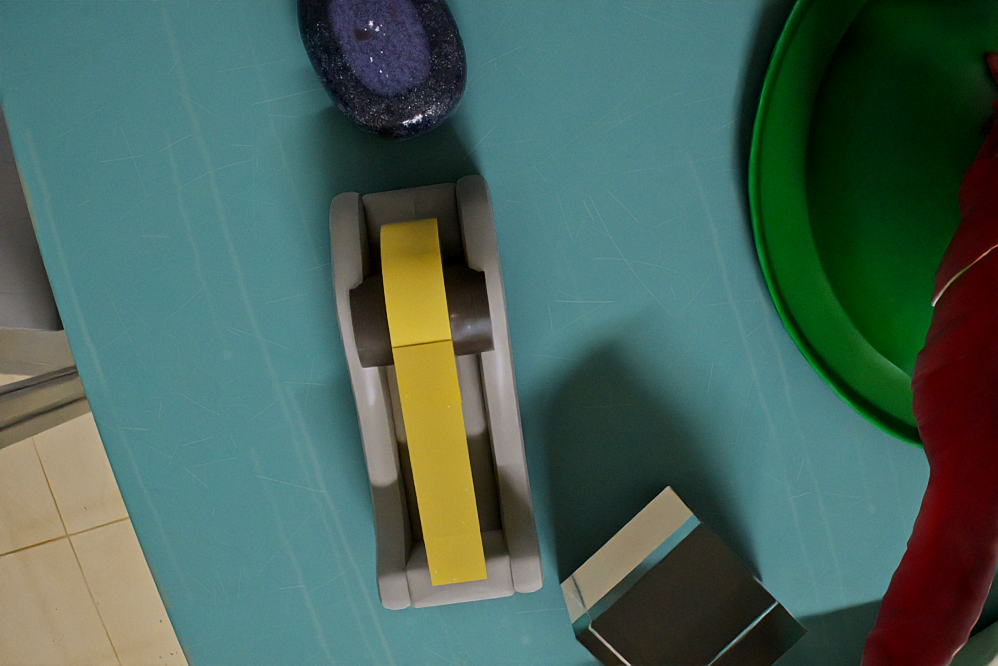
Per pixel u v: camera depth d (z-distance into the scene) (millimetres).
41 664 1311
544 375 397
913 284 341
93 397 392
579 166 392
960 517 199
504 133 390
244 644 401
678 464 402
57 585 1303
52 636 1308
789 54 387
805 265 394
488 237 349
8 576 1300
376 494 367
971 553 187
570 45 388
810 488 405
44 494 1293
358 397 358
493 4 386
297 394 394
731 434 402
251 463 396
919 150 326
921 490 407
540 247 393
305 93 386
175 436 394
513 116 389
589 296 396
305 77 385
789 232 393
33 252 1023
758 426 402
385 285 323
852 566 408
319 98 386
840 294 391
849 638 410
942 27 337
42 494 1293
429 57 359
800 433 403
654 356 398
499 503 369
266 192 388
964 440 217
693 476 402
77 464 1292
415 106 361
